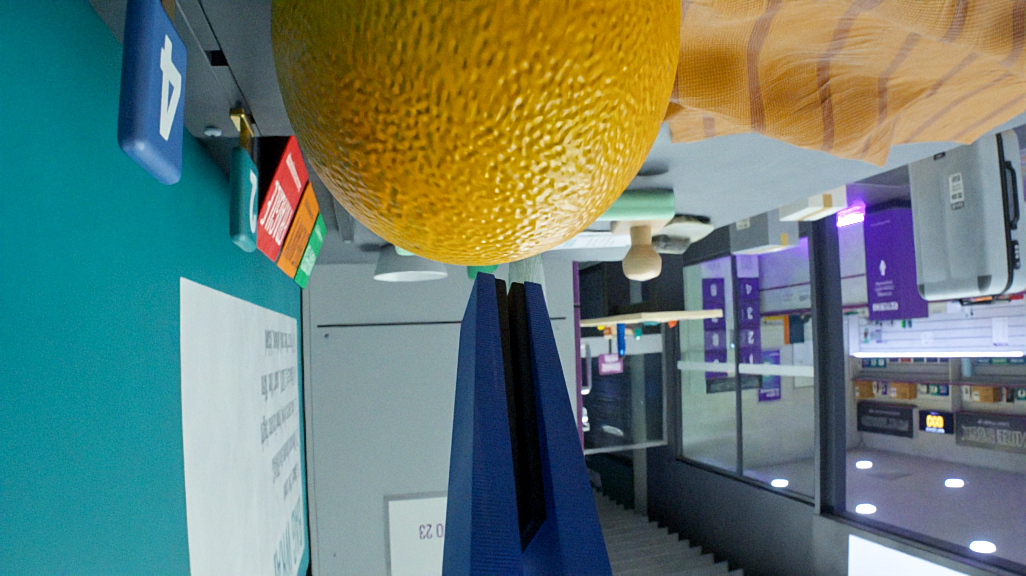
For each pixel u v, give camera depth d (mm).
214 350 408
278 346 729
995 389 6235
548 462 73
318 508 1204
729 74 283
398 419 1253
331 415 1222
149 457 269
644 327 8735
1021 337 6012
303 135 130
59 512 177
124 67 116
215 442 400
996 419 6255
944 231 1827
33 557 158
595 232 803
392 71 107
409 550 1240
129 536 236
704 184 567
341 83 112
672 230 736
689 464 7497
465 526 67
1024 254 1657
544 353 83
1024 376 5968
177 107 139
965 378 6785
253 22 171
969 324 6734
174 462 308
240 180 230
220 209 434
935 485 6137
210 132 252
